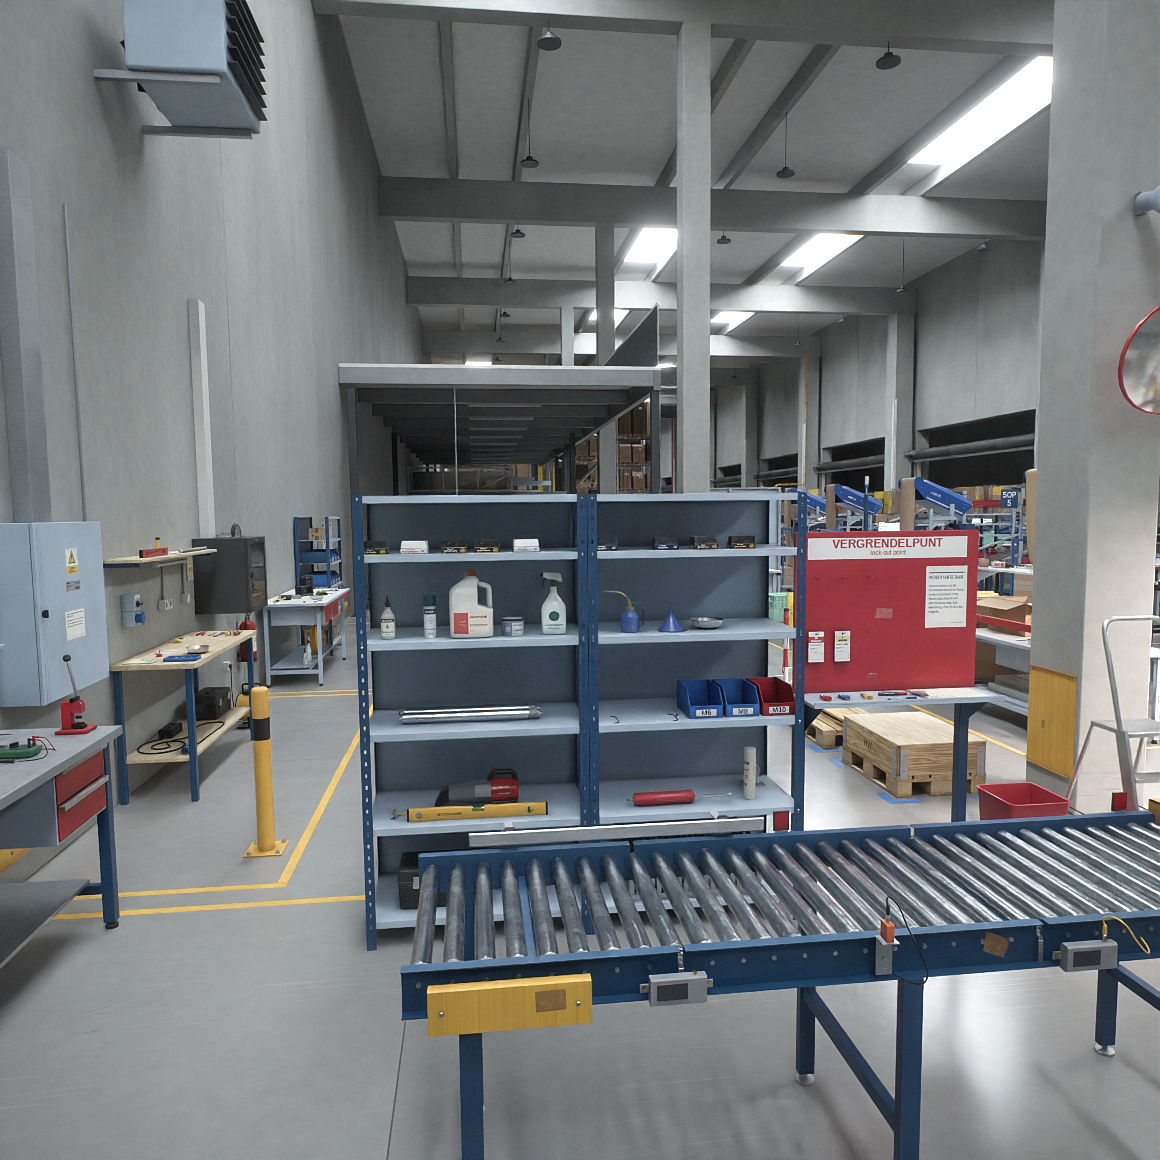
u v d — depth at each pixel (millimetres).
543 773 4078
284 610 8968
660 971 1959
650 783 4064
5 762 3187
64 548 4309
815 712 3917
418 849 4034
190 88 5501
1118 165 4681
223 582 6936
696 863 2587
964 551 4069
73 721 3656
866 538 4002
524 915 2274
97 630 4665
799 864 2629
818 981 1997
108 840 3718
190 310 6931
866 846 2609
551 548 3871
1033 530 10744
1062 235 4986
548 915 2165
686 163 13642
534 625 3939
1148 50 4646
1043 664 5233
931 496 13472
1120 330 4767
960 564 4072
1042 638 5237
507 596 3983
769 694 3964
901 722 5856
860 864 2482
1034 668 5314
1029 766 5387
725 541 4090
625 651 4076
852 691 4060
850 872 2401
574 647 4022
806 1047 2686
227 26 5358
